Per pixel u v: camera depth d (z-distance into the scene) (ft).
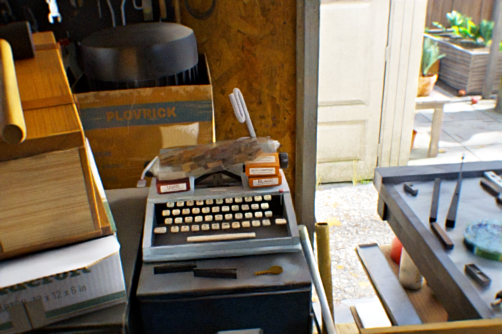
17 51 2.404
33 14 4.741
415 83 10.180
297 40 5.075
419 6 9.466
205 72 5.092
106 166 4.014
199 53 4.998
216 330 2.772
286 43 5.142
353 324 6.954
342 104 10.278
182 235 3.024
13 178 1.865
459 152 12.480
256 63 5.211
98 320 2.445
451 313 3.482
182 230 2.920
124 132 3.905
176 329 2.746
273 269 2.774
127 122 3.873
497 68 16.872
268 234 2.997
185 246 2.835
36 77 2.304
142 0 4.604
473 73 16.887
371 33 9.664
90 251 2.024
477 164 4.909
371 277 5.496
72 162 1.932
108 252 1.949
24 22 2.419
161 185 3.107
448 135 13.627
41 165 1.885
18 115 1.767
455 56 17.729
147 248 2.821
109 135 3.901
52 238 2.081
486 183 4.569
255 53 5.164
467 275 3.400
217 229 3.074
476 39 18.220
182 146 4.016
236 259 2.890
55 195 1.978
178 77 3.962
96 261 1.850
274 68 5.250
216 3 4.911
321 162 10.835
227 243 2.848
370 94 10.191
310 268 3.180
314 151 5.488
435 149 12.155
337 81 10.020
